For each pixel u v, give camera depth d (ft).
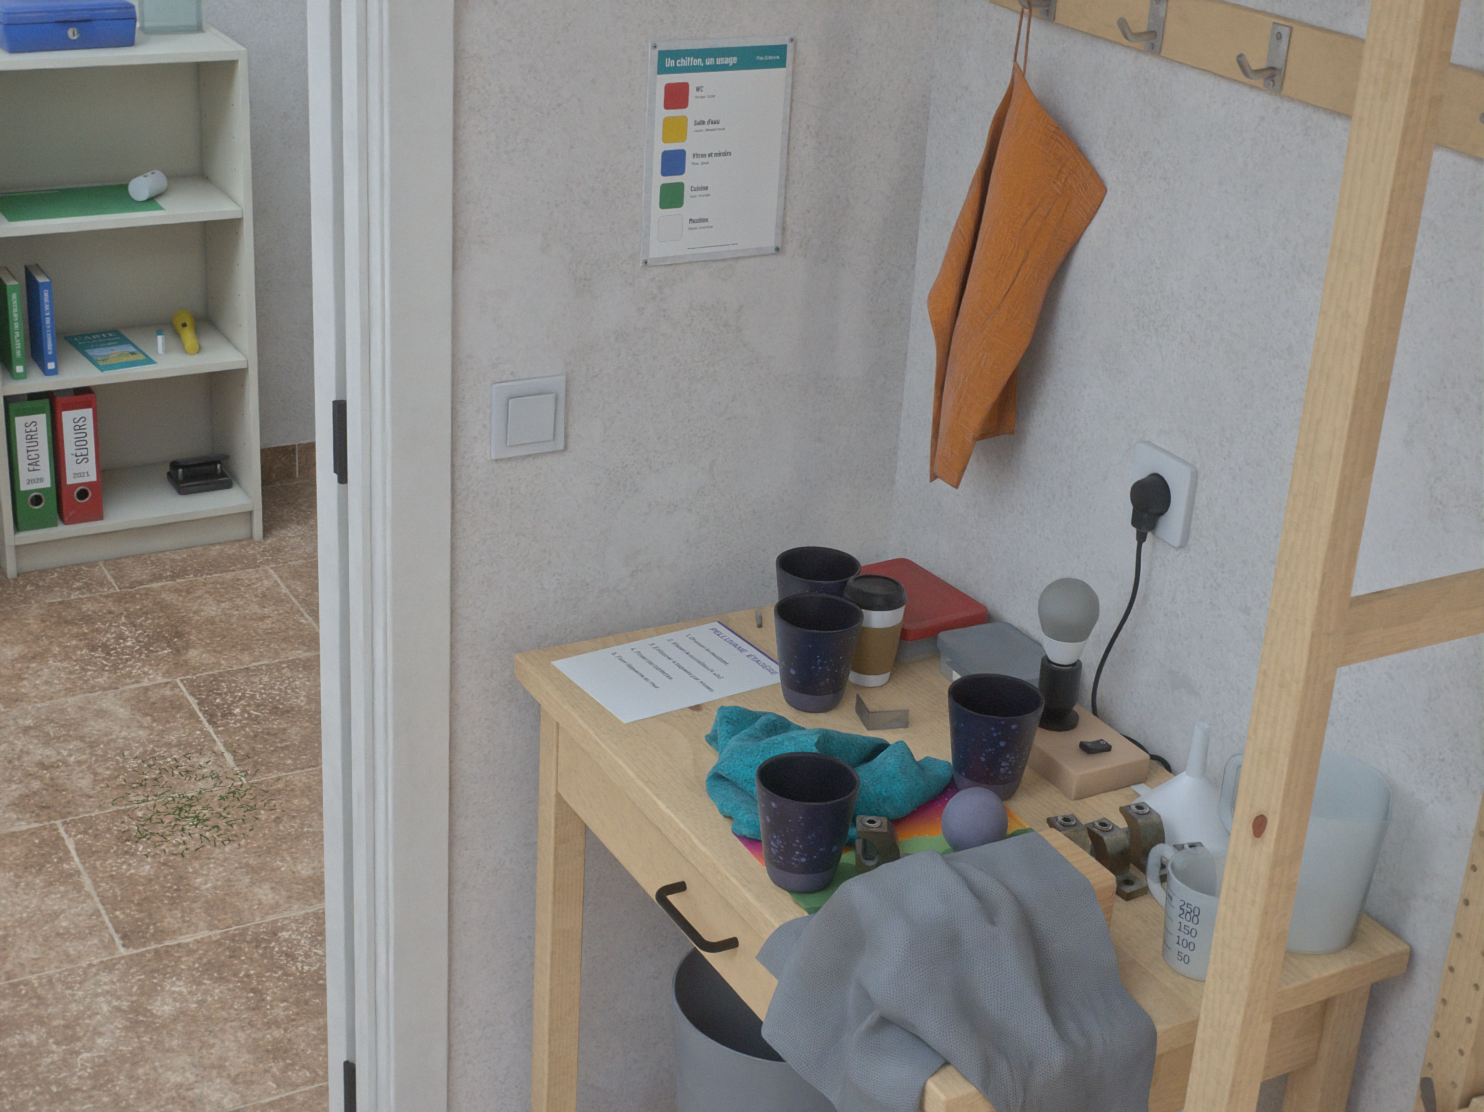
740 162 7.322
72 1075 9.631
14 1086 9.538
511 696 7.690
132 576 14.331
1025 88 6.866
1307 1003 5.961
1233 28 6.171
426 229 6.817
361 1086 8.226
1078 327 7.087
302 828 11.617
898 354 7.978
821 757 6.219
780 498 7.955
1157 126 6.605
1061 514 7.315
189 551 14.743
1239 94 6.273
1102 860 6.280
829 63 7.368
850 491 8.106
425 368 6.996
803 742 6.505
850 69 7.418
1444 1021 5.891
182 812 11.691
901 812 6.495
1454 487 5.777
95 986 10.235
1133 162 6.727
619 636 7.590
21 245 14.345
